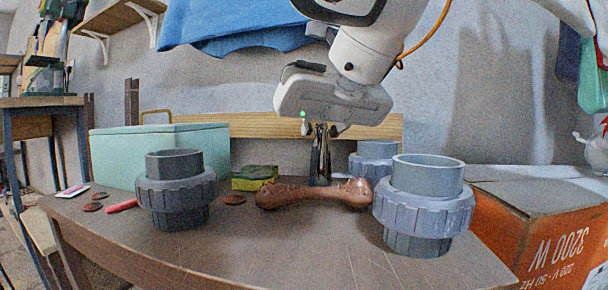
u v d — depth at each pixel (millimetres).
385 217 183
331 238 222
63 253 259
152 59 729
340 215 279
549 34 399
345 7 195
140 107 769
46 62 607
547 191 243
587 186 210
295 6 212
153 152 249
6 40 1369
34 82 716
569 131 429
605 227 124
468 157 559
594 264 132
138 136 318
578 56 258
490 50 490
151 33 696
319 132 382
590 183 220
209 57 680
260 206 292
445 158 202
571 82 310
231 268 170
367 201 267
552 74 426
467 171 437
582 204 156
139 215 253
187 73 704
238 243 211
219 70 679
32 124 742
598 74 207
